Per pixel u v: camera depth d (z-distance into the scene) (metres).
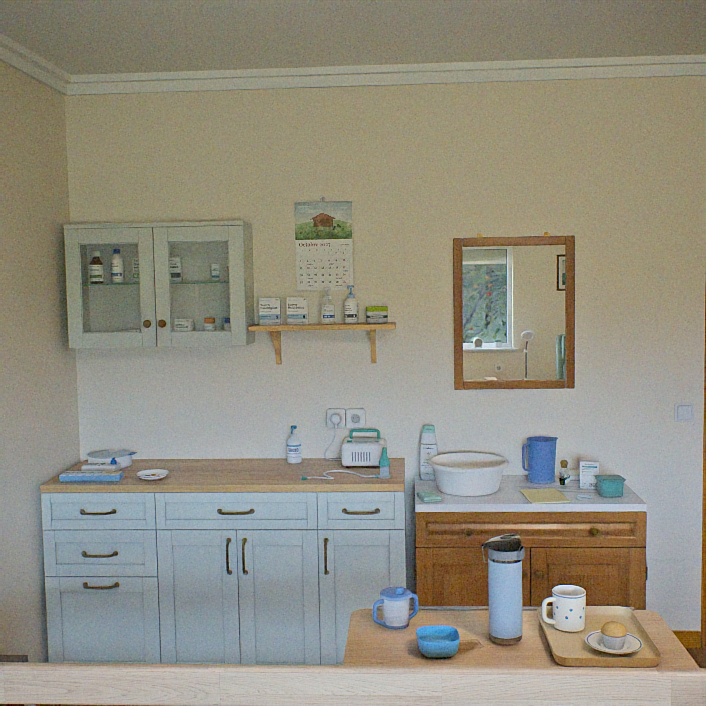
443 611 2.322
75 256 3.707
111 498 3.478
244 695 1.834
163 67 3.704
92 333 3.731
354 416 3.893
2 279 3.257
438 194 3.813
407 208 3.825
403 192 3.821
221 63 3.654
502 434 3.881
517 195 3.793
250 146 3.844
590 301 3.811
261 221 3.868
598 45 3.474
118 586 3.503
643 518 3.359
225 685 1.834
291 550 3.460
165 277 3.691
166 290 3.695
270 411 3.935
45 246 3.649
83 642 3.542
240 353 3.922
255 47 3.411
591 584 3.393
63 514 3.503
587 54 3.614
